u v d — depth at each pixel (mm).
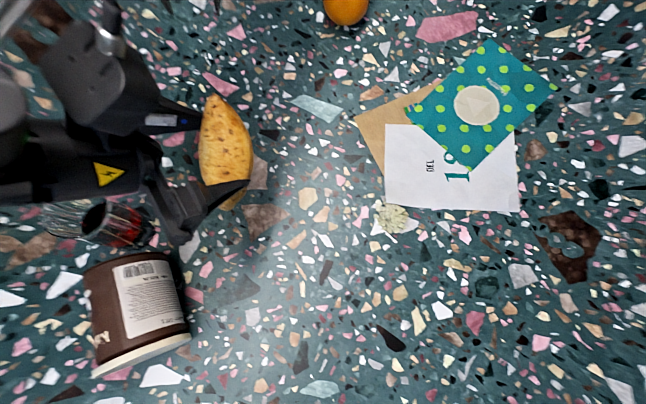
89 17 563
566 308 464
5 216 489
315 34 565
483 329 456
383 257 478
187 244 481
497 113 530
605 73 546
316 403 434
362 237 484
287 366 443
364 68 551
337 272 472
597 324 460
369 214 493
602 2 571
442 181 504
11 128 185
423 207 493
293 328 454
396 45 561
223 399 434
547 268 476
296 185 503
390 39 563
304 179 505
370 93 540
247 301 462
